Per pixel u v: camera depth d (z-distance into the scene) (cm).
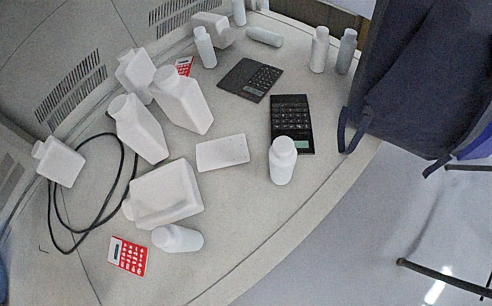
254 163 46.9
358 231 48.1
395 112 33.6
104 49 54.8
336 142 46.3
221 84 58.9
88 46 49.3
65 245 42.6
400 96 25.6
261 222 40.8
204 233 41.2
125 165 51.9
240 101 55.6
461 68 17.0
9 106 35.2
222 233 40.8
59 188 51.9
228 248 39.2
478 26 10.7
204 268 37.8
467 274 30.8
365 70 31.2
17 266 39.0
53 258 40.8
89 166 54.1
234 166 47.2
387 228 46.6
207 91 59.3
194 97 41.9
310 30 67.7
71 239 43.0
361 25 58.8
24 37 28.3
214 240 40.3
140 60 51.9
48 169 41.6
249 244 39.1
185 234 31.6
